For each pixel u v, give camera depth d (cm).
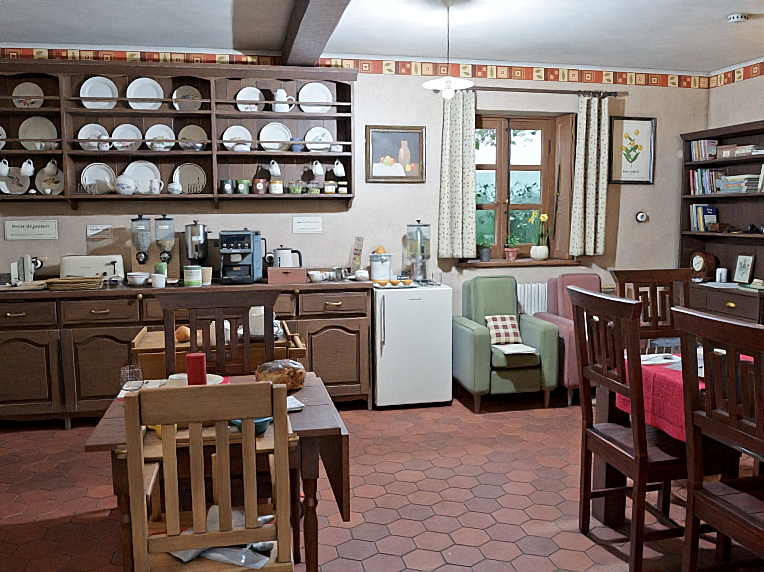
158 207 468.2
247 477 147.8
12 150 423.2
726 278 528.6
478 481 339.7
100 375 420.8
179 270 466.5
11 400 411.2
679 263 558.0
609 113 533.4
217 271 479.6
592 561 259.3
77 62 421.7
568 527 288.0
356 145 493.1
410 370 460.9
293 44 396.0
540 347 456.3
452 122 500.4
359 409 466.0
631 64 520.6
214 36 432.1
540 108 520.5
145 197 443.9
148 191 461.2
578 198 520.6
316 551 199.1
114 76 431.0
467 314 490.1
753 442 184.4
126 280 466.9
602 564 257.2
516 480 339.9
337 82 483.7
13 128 441.3
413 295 455.4
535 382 456.3
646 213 550.3
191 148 453.4
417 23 406.9
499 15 390.5
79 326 416.7
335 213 495.3
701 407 225.0
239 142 452.9
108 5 363.3
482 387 446.2
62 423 436.5
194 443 144.5
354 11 381.5
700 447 211.3
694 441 210.5
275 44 455.0
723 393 194.7
